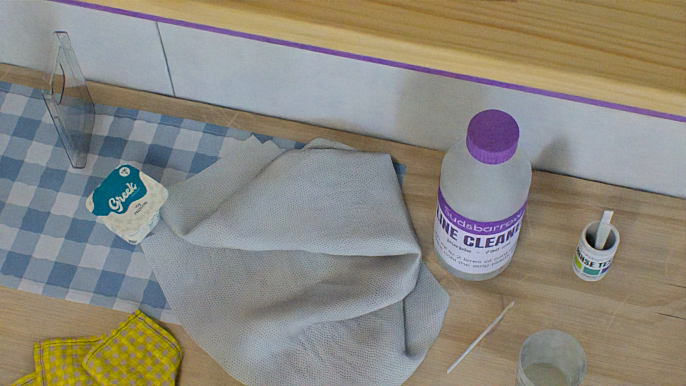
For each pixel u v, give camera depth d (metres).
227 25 0.751
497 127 0.984
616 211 1.186
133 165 1.218
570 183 1.203
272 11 0.737
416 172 1.211
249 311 1.129
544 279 1.151
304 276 1.148
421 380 1.101
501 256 1.111
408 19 0.732
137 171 1.154
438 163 1.216
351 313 1.108
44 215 1.190
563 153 1.180
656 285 1.146
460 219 1.049
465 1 0.739
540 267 1.157
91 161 1.220
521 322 1.129
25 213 1.191
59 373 1.098
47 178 1.211
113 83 1.273
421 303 1.134
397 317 1.112
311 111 1.226
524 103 1.122
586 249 1.102
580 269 1.136
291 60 1.154
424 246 1.170
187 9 0.747
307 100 1.209
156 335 1.114
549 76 0.717
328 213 1.162
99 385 1.087
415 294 1.141
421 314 1.126
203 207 1.188
